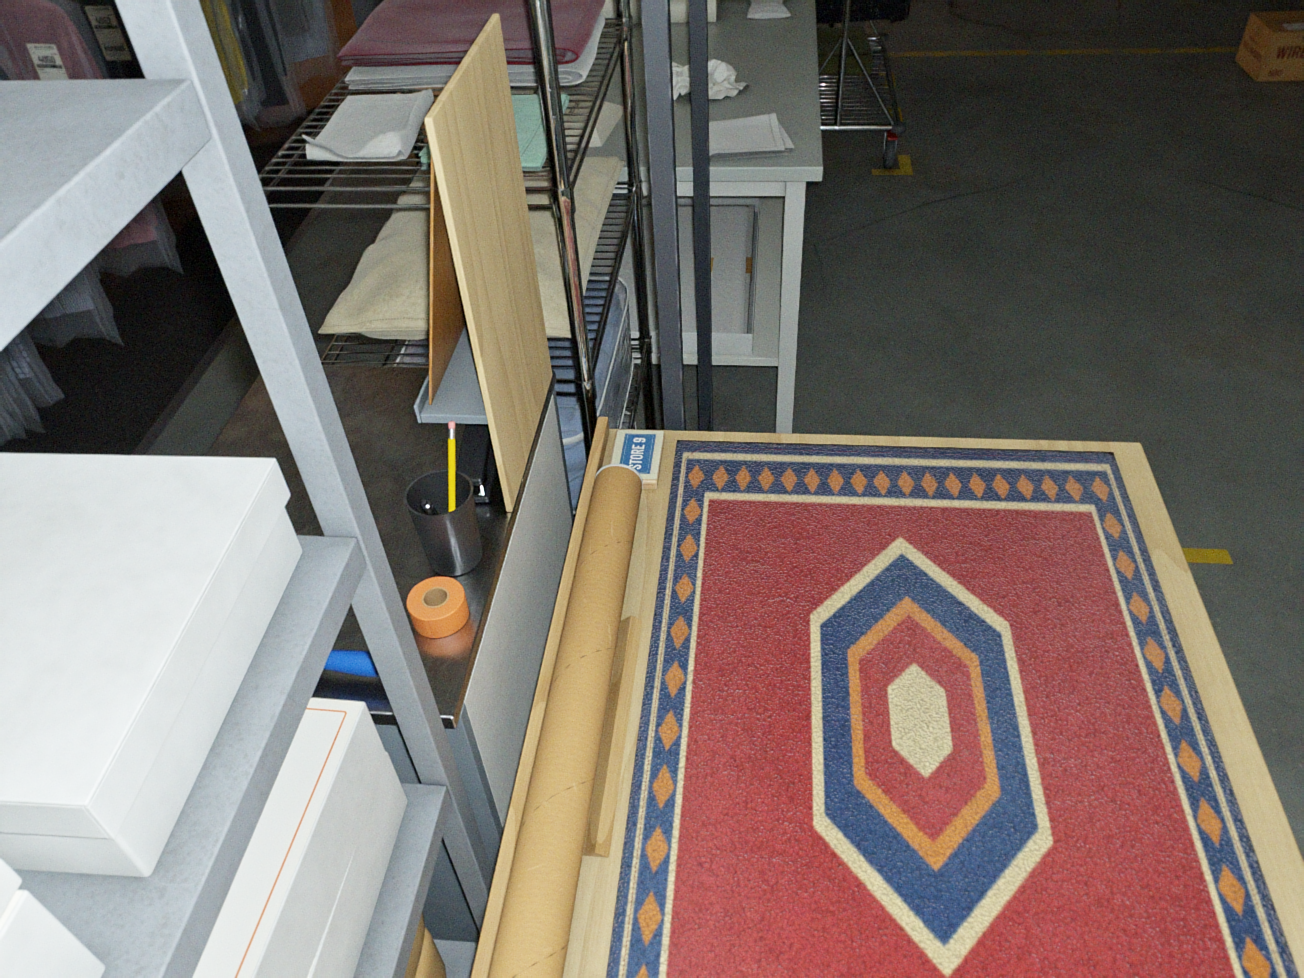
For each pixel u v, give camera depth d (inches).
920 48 184.48
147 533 24.29
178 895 20.99
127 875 21.30
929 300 122.82
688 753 41.55
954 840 38.19
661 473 54.74
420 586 41.49
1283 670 80.75
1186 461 99.38
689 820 39.34
